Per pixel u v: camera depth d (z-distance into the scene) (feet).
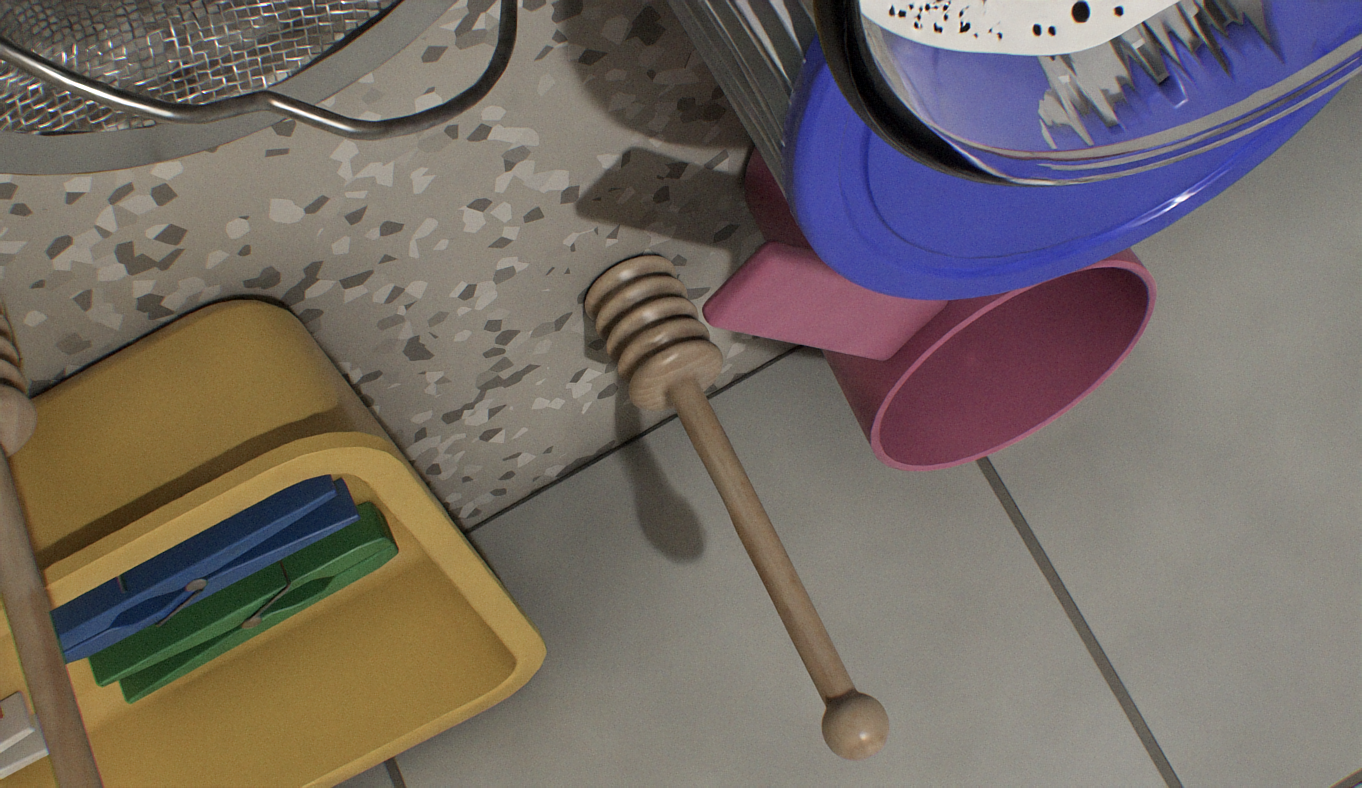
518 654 1.319
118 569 1.006
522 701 1.391
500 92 1.063
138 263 1.044
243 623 1.329
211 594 1.324
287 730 1.371
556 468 1.445
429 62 1.017
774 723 1.335
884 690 1.324
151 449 1.039
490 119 1.079
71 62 0.900
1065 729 1.278
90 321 1.065
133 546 0.996
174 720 1.387
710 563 1.397
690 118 1.160
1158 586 1.301
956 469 1.376
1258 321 1.359
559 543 1.435
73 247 1.008
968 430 1.244
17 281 1.009
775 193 1.188
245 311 1.082
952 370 1.266
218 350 1.063
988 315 1.275
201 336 1.071
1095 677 1.287
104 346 1.089
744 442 1.429
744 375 1.453
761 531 1.174
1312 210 1.382
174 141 0.866
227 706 1.385
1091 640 1.299
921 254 0.870
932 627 1.333
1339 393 1.321
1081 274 1.226
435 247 1.154
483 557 1.447
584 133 1.127
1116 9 0.469
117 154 0.856
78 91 0.610
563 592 1.418
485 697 1.359
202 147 0.878
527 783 1.364
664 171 1.194
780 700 1.341
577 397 1.373
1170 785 1.243
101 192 0.984
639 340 1.225
